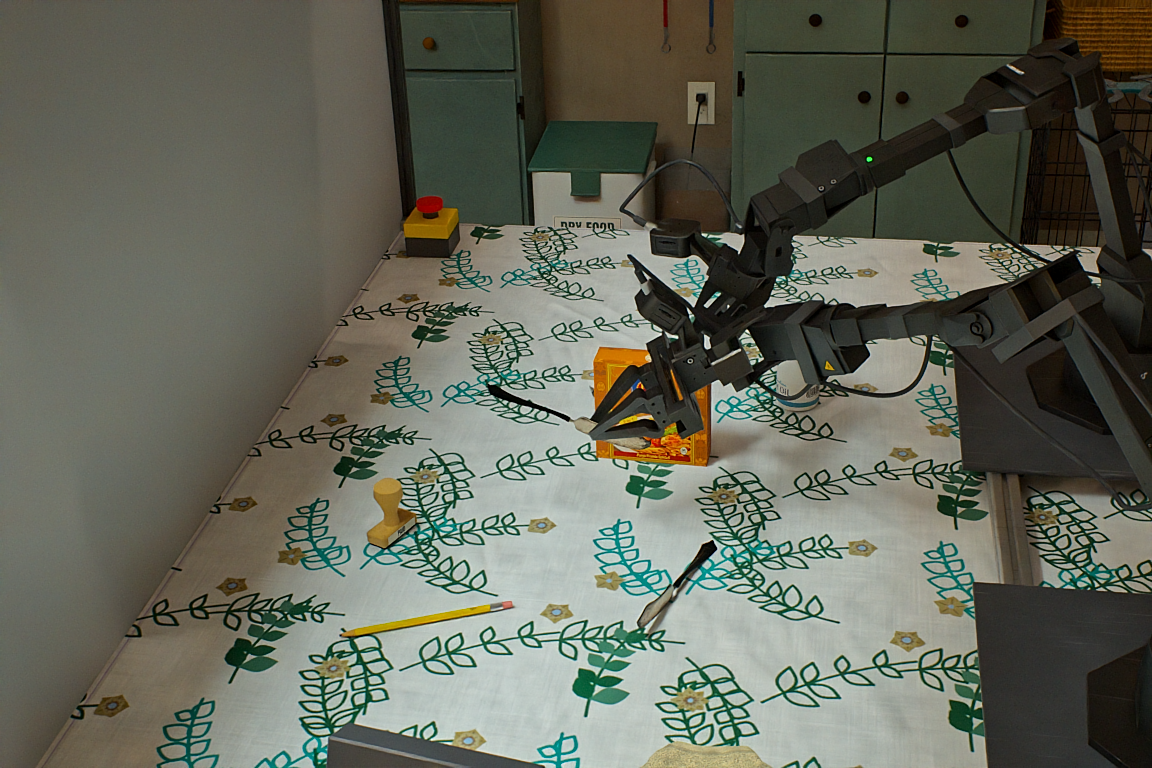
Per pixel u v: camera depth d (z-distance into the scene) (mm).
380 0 2223
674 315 1501
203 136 1639
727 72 3928
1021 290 1242
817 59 3417
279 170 1864
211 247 1676
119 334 1471
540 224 3707
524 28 3688
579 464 1768
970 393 1806
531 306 2137
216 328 1701
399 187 2371
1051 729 1298
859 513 1659
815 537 1623
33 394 1318
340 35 2058
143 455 1537
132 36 1463
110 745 1378
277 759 1354
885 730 1358
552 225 3701
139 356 1516
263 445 1832
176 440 1613
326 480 1758
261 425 1852
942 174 3505
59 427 1366
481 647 1482
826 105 3466
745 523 1650
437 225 2266
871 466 1741
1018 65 1596
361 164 2179
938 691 1401
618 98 4005
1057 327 1241
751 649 1464
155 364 1553
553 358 1999
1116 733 1278
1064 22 3371
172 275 1582
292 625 1523
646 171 3641
